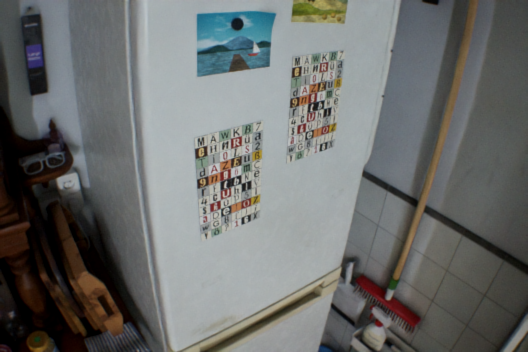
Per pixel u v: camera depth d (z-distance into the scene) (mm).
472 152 1007
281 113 741
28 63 916
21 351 849
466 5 896
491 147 956
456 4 918
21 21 872
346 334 1670
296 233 957
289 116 757
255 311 1005
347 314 1561
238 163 727
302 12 660
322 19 696
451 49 973
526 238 923
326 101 806
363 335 1409
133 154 653
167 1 501
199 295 828
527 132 861
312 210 956
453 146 1052
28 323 896
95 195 1132
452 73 993
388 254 1353
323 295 1223
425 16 1005
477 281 1073
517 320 977
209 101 625
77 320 886
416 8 1019
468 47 891
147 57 524
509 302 991
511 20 811
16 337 860
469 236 1064
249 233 841
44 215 1120
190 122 620
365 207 1390
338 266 1193
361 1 739
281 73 695
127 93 599
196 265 780
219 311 903
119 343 924
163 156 616
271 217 865
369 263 1443
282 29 651
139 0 481
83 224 1282
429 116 1092
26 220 750
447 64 997
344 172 972
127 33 545
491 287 1035
